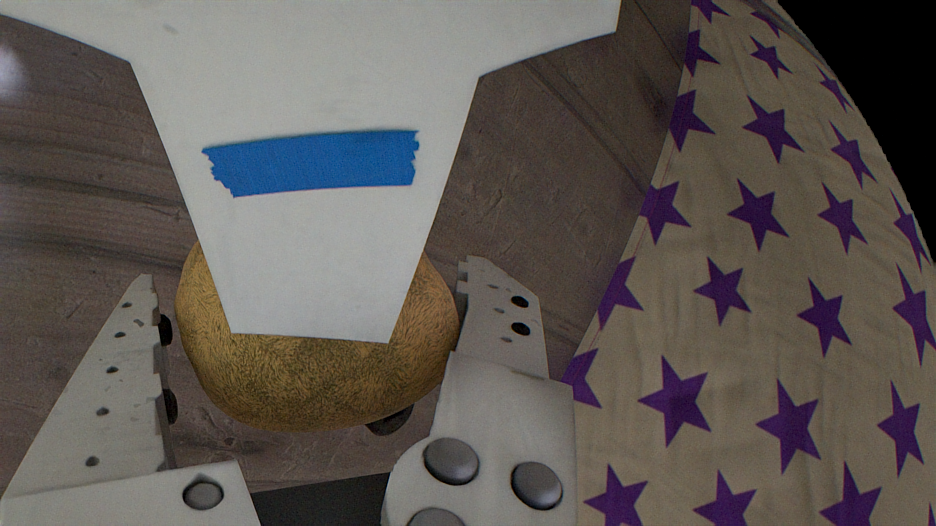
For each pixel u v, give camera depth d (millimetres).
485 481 59
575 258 315
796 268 198
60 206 188
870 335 145
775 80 124
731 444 280
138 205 199
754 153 193
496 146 234
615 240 319
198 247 97
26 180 176
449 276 284
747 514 272
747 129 188
